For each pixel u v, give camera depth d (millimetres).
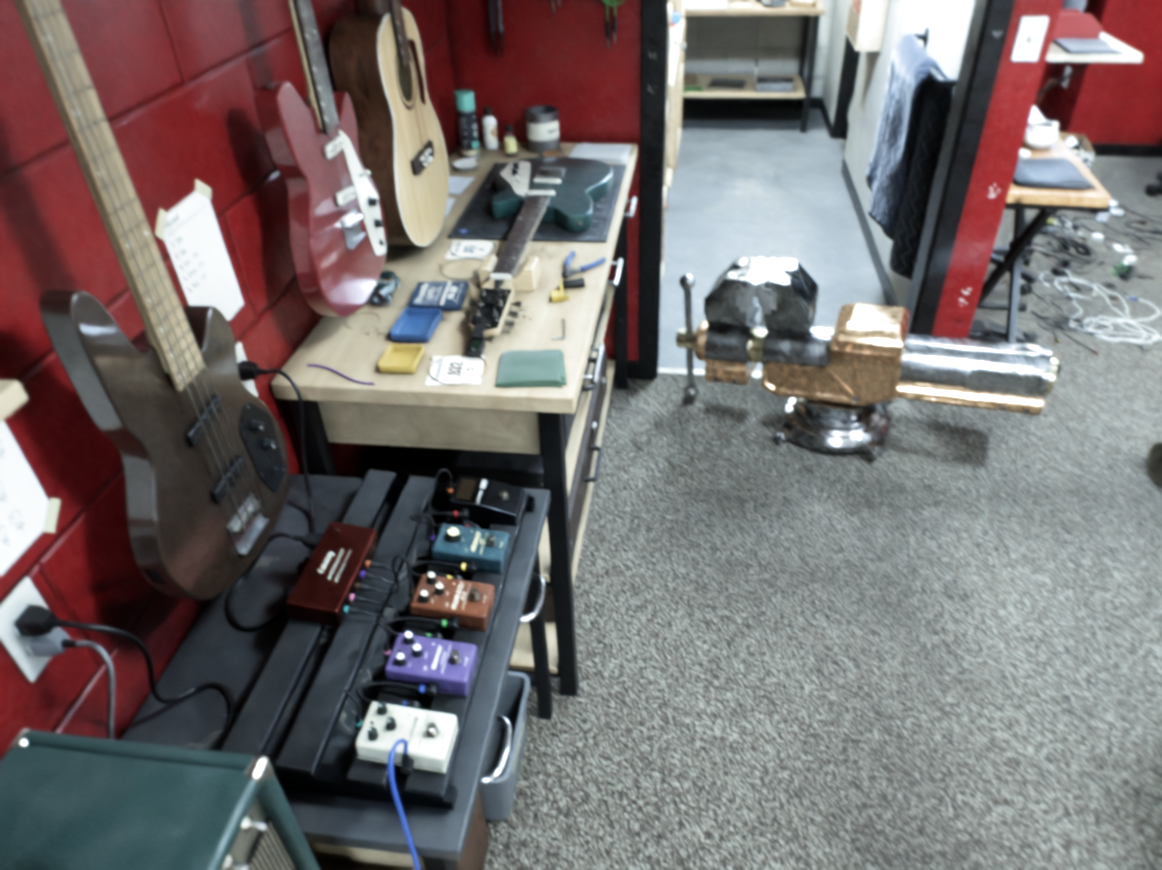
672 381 3128
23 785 716
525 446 1610
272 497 1317
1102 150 4973
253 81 1421
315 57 1369
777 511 2529
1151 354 3182
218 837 674
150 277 988
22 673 984
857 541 2415
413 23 1809
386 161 1723
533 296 1774
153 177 1174
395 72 1709
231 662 1263
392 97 1696
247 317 1447
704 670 2067
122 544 1153
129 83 1112
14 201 935
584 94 2550
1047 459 2689
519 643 2028
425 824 1049
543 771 1860
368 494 1470
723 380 2826
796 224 4284
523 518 1506
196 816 689
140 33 1128
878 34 3944
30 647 982
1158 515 2462
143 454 1019
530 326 1669
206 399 1130
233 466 1192
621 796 1806
